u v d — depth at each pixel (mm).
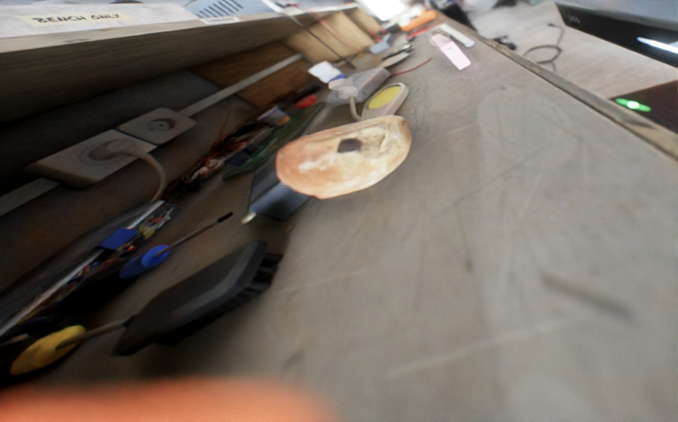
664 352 60
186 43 372
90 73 293
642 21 209
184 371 112
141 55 322
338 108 398
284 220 183
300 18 699
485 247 101
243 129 511
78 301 186
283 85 813
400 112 267
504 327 76
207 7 551
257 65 780
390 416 71
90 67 275
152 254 203
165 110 458
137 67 367
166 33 288
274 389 89
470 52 346
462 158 155
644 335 63
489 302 84
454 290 92
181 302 121
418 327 87
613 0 268
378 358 84
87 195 339
